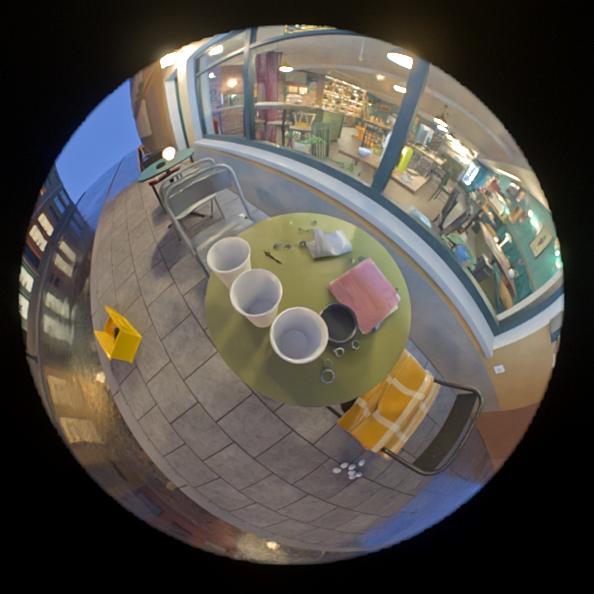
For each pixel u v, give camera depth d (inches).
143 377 33.80
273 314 12.54
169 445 25.98
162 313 42.74
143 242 54.23
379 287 16.99
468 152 102.62
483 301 20.43
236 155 46.40
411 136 181.02
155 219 60.39
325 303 16.60
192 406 33.13
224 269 15.29
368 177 84.89
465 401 12.47
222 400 34.93
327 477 26.18
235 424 32.52
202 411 32.90
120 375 31.96
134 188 80.35
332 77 79.62
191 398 33.98
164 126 63.25
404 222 28.98
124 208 68.11
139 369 34.54
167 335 40.33
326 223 21.35
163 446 25.22
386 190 79.97
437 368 39.12
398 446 16.09
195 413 32.34
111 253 51.77
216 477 23.77
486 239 28.88
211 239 32.39
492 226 62.43
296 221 21.12
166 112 44.36
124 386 30.78
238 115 103.47
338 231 19.81
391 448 16.14
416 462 10.63
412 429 17.67
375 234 33.35
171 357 37.84
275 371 13.74
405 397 19.55
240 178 56.11
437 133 126.95
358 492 22.20
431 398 19.37
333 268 18.36
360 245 20.15
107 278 45.91
